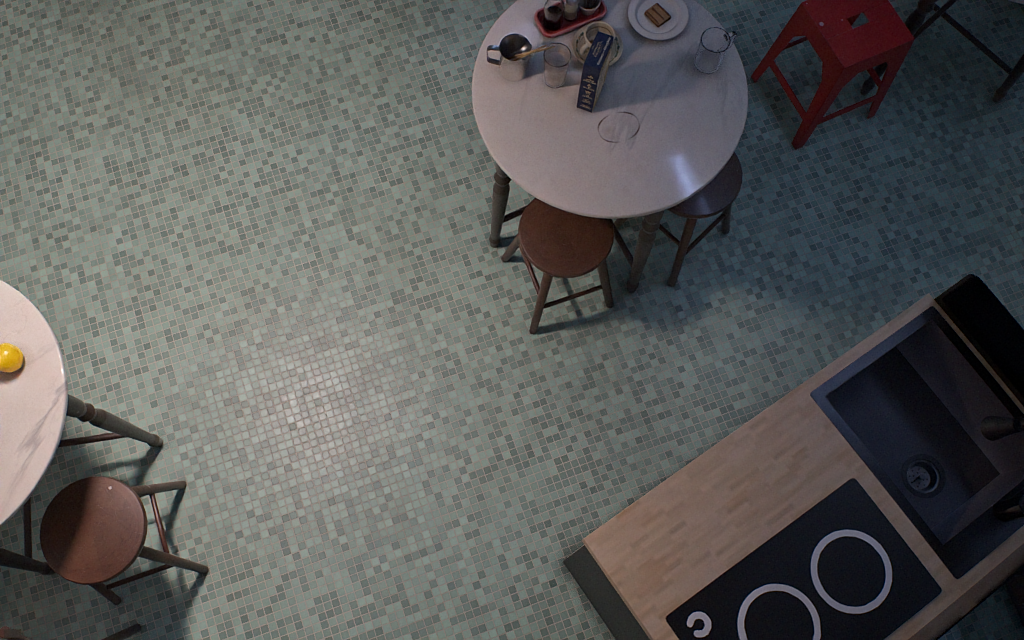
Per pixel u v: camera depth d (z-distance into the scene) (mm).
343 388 3072
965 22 3517
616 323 3150
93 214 3240
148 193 3266
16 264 3183
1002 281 3212
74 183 3274
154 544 2920
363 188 3283
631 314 3160
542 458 3013
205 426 3030
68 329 3119
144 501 2958
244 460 2999
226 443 3014
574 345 3125
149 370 3082
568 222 2769
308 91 3392
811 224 3264
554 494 2980
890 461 2337
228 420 3036
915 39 3490
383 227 3241
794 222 3266
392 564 2911
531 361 3107
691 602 2018
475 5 3507
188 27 3463
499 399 3068
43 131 3332
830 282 3202
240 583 2889
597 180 2479
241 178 3288
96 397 3053
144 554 2553
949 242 3251
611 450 3023
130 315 3136
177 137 3331
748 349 3129
